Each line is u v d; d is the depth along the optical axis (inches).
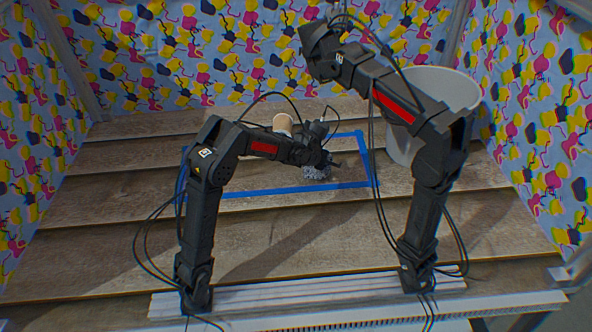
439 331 57.18
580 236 34.51
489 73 47.03
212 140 28.75
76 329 34.48
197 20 50.33
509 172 44.66
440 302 34.59
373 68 25.77
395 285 34.65
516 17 40.83
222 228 42.10
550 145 37.36
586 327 65.04
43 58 47.69
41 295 37.22
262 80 57.41
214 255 39.54
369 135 23.41
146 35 51.24
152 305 34.52
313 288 34.88
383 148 50.53
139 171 49.83
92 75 54.78
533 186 40.51
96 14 48.84
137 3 48.26
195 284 31.33
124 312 35.43
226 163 26.71
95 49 52.09
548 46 36.42
